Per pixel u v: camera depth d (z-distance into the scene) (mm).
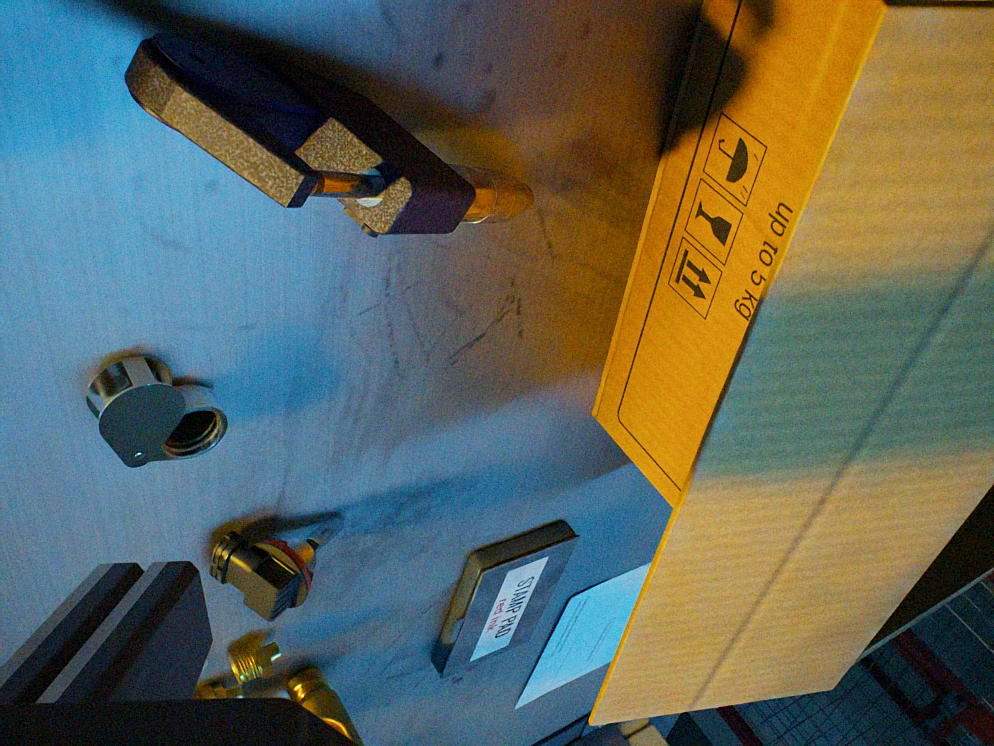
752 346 233
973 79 187
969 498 309
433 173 266
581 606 682
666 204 397
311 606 481
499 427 464
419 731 678
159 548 386
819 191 200
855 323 234
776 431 261
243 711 121
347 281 342
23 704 124
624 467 570
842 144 192
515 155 346
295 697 514
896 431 272
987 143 200
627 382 464
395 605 529
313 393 373
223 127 210
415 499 466
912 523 314
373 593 507
